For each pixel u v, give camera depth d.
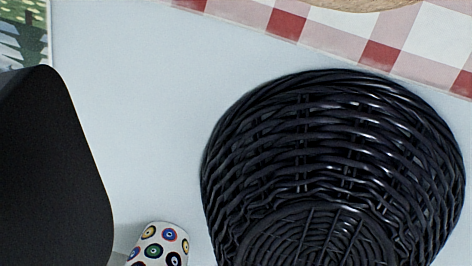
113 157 0.500
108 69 0.434
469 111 0.390
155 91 0.439
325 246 0.405
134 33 0.406
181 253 0.534
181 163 0.486
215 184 0.452
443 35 0.352
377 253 0.403
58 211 0.067
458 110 0.391
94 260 0.073
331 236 0.402
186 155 0.479
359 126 0.381
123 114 0.462
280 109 0.397
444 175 0.403
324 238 0.405
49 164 0.067
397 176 0.377
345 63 0.386
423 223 0.396
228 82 0.418
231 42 0.394
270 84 0.405
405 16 0.349
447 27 0.348
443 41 0.354
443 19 0.345
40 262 0.063
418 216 0.391
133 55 0.420
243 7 0.369
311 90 0.388
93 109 0.466
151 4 0.387
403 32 0.356
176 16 0.390
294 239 0.411
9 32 0.424
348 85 0.383
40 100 0.067
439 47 0.358
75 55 0.432
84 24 0.410
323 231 0.399
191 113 0.446
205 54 0.406
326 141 0.379
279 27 0.373
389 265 0.405
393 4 0.227
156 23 0.397
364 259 0.409
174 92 0.435
